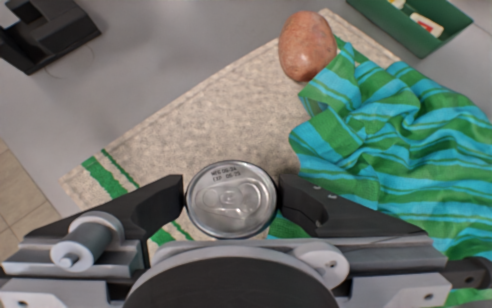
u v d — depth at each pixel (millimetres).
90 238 70
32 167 272
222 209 144
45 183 267
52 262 73
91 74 307
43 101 295
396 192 242
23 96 297
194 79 306
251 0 345
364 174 219
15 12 294
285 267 54
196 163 272
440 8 316
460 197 242
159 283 50
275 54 314
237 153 276
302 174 182
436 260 78
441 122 240
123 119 290
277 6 343
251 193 148
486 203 231
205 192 147
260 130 284
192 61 314
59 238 83
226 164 150
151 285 51
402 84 246
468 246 228
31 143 280
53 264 73
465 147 257
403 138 269
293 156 276
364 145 260
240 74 305
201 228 144
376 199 201
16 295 66
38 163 273
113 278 74
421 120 245
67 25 283
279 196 155
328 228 93
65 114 291
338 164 250
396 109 237
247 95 297
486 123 240
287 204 144
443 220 238
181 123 285
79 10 286
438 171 229
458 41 333
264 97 296
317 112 230
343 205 113
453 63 322
